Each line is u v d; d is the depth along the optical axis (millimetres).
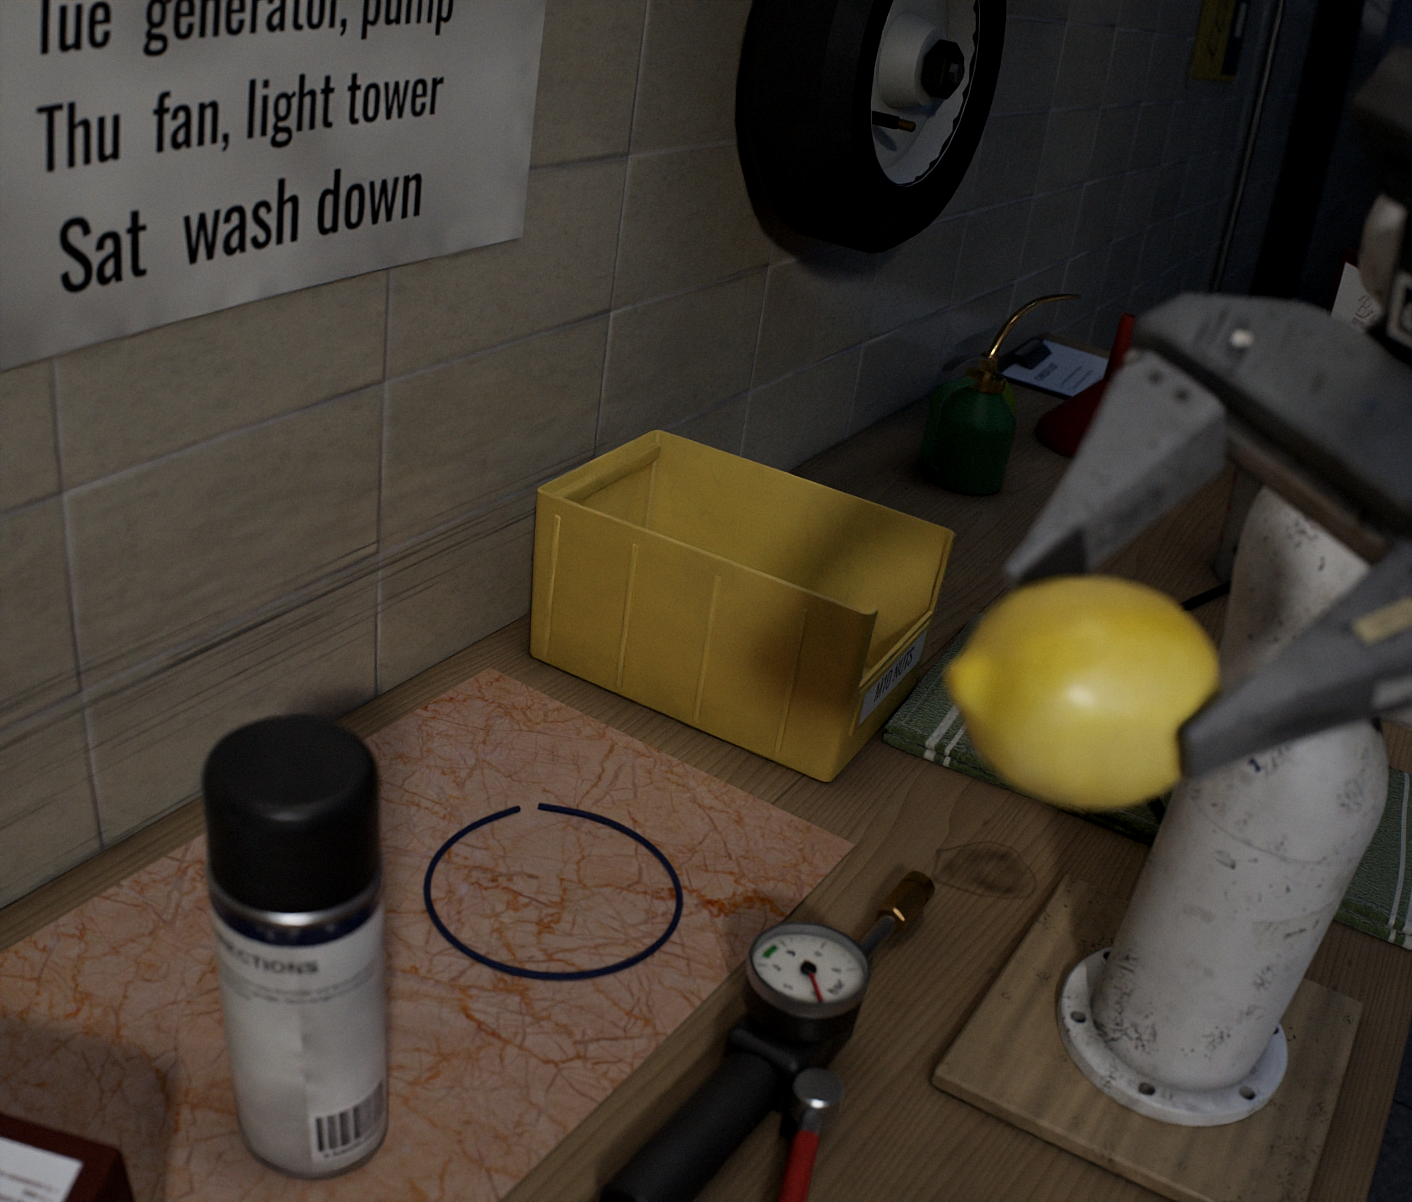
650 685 882
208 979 626
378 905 492
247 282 647
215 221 614
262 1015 485
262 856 448
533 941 686
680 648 857
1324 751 526
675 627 853
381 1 645
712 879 748
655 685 880
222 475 685
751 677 838
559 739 847
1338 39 3856
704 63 914
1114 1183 582
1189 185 2352
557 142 814
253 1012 486
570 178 839
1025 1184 579
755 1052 595
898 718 899
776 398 1205
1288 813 535
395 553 833
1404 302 327
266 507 721
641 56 853
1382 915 762
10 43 482
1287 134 3187
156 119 561
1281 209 4170
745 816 802
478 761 816
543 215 831
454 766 808
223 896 465
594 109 832
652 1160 533
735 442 1168
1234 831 553
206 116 584
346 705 844
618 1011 650
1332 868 546
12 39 481
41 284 543
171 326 619
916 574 918
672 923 706
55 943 627
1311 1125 606
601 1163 567
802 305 1182
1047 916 735
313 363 712
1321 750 525
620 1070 616
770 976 603
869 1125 604
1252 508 537
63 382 577
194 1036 593
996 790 858
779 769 850
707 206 989
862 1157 586
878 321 1337
